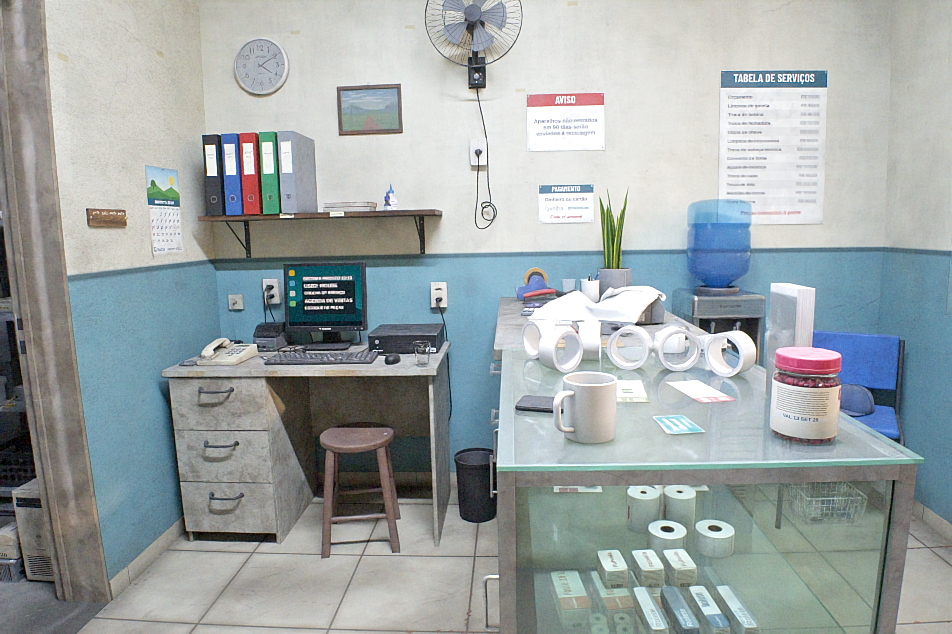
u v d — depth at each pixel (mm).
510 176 2717
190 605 1987
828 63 2582
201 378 2292
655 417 986
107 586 1989
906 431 2526
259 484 2345
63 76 1817
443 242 2773
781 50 2584
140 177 2239
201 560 2275
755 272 2729
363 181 2749
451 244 2773
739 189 2675
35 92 1748
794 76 2594
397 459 2935
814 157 2640
